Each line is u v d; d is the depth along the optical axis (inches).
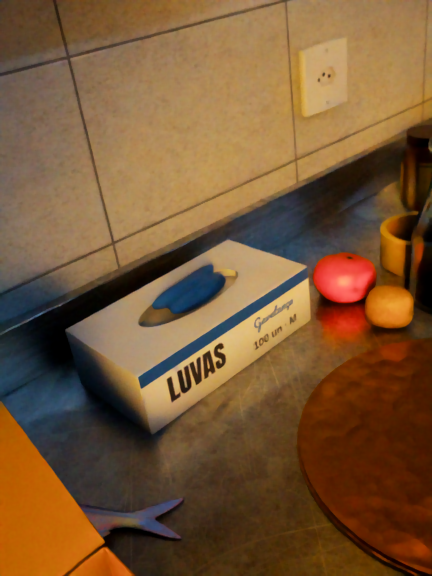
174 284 25.44
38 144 23.22
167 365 21.28
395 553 16.33
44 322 25.13
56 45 22.43
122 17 23.74
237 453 20.59
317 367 23.89
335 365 23.84
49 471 13.66
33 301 25.29
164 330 22.60
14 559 12.45
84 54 23.24
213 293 24.62
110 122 24.89
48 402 24.28
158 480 20.04
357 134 35.49
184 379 22.12
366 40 33.34
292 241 33.34
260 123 30.27
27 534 12.79
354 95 34.19
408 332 25.01
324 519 17.90
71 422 23.07
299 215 33.40
